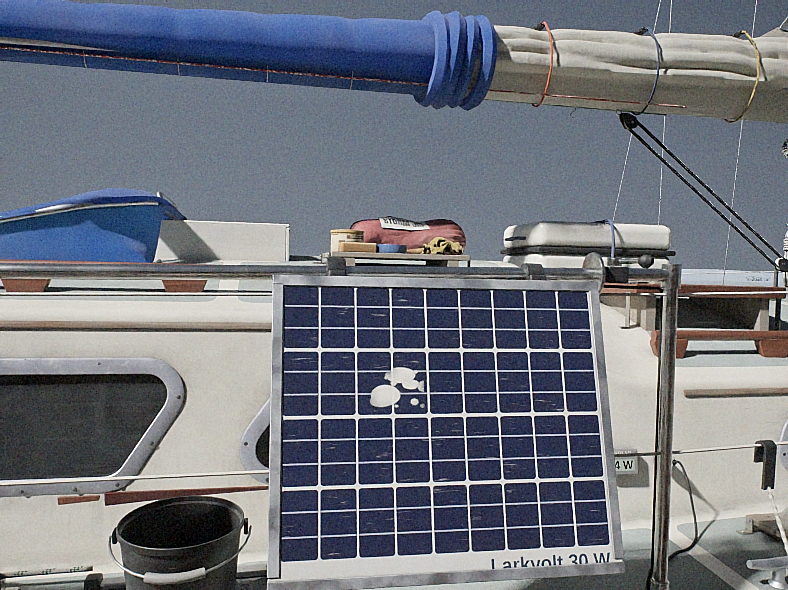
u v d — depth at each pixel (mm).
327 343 1023
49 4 2156
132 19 2193
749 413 1763
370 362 1028
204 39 2234
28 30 2132
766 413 1776
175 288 1580
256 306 1557
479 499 1010
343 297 1044
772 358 1919
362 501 980
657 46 2563
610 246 2753
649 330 2005
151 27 2201
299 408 994
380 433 1007
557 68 2497
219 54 2274
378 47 2348
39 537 1370
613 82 2574
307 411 995
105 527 1397
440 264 1963
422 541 982
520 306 1093
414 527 984
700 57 2601
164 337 1467
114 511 1404
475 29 2373
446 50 2331
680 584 1343
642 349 1870
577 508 1033
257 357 1502
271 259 2028
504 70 2481
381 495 986
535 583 1336
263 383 1498
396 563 968
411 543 978
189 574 1041
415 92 2469
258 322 1512
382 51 2353
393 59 2374
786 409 1793
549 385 1071
